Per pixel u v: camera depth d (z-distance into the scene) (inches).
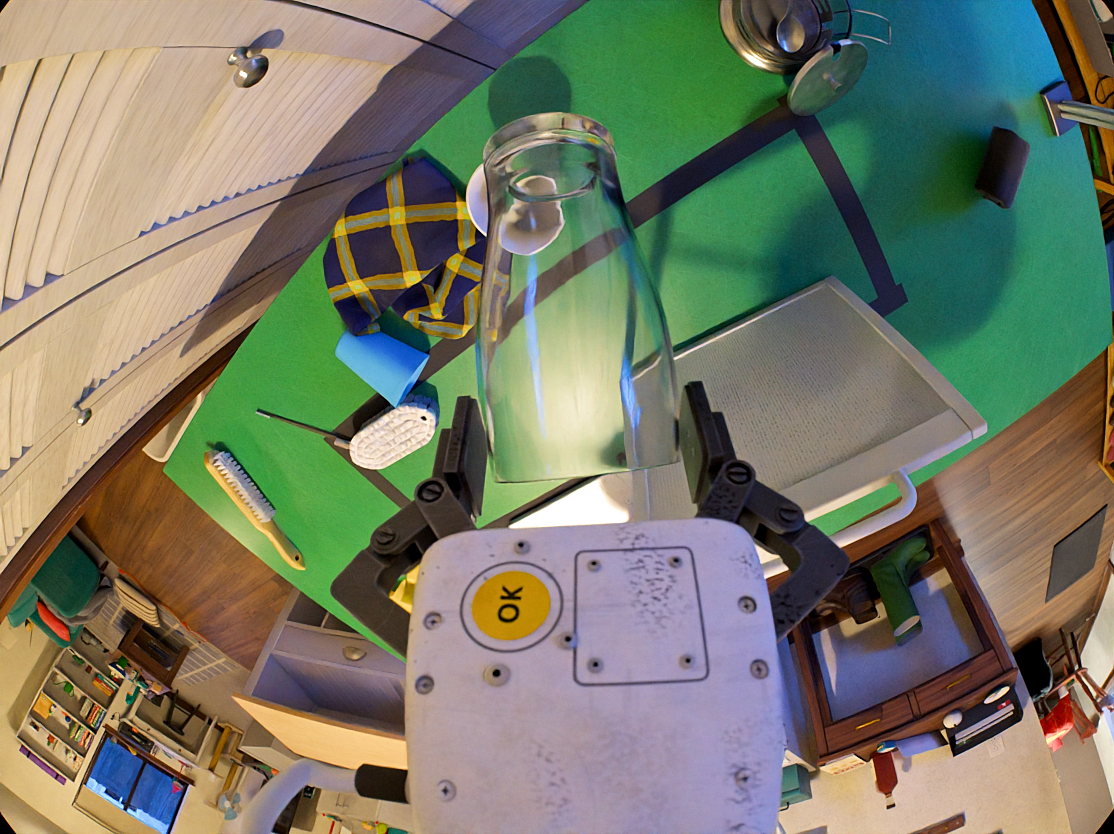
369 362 21.73
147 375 31.60
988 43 12.29
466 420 7.35
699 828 3.15
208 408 26.97
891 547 71.28
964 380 21.60
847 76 13.92
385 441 25.23
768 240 19.39
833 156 17.00
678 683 4.14
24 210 7.79
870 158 16.74
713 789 3.40
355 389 25.23
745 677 4.15
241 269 33.55
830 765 52.81
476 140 18.26
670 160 18.10
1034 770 34.00
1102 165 33.07
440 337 23.24
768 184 18.11
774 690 4.07
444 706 4.20
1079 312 18.06
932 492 64.62
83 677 130.61
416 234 19.53
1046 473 60.68
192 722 165.48
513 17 28.85
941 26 12.62
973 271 18.44
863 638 72.49
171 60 8.77
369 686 54.00
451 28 23.02
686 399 7.39
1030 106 13.24
